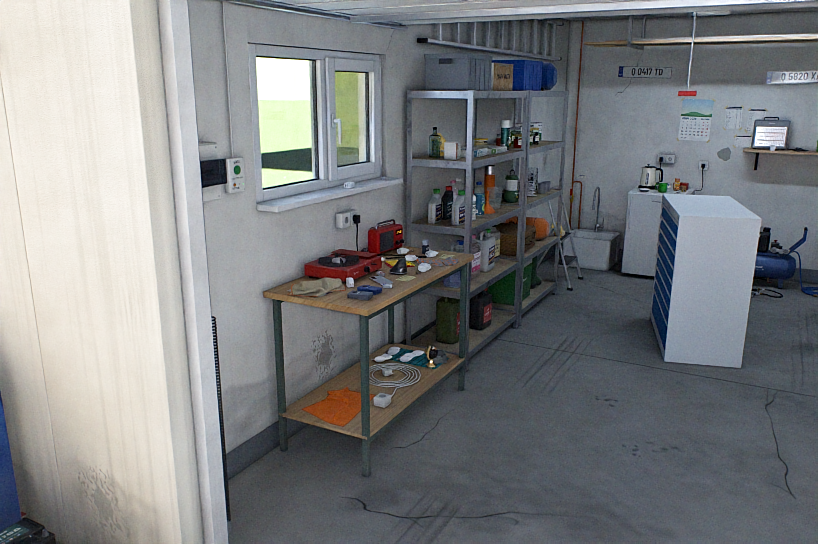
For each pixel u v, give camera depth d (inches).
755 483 128.12
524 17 110.68
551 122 276.35
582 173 292.78
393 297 127.02
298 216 137.06
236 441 128.95
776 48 249.30
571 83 286.43
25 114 89.14
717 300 178.32
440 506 120.55
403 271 141.43
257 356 131.26
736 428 148.94
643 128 277.07
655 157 277.42
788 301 238.99
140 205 82.79
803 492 125.32
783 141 249.98
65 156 87.28
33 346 100.34
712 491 125.49
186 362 90.77
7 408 107.62
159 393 89.16
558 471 131.80
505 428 148.41
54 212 90.92
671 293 180.55
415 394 144.85
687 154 271.51
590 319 219.17
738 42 234.29
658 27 266.08
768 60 251.32
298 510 119.19
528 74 200.58
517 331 207.95
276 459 135.53
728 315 178.64
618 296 243.75
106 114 81.99
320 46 136.41
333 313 152.76
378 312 125.14
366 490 125.23
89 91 82.47
